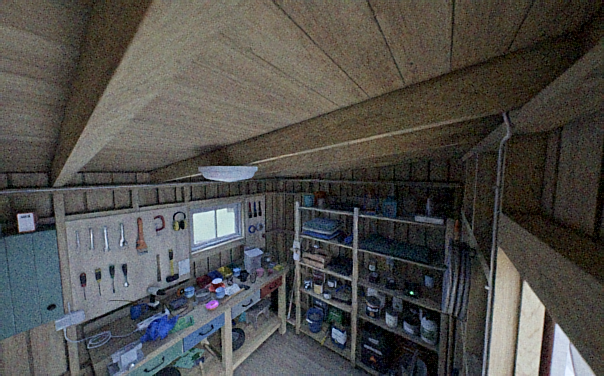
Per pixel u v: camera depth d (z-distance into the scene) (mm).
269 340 2492
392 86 546
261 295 2219
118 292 1662
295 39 337
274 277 2338
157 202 1949
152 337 1447
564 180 403
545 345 536
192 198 2199
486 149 859
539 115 345
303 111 676
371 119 617
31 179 1335
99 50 234
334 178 2686
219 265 2506
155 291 1753
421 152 1536
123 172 1793
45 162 1111
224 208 2541
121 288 1676
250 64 395
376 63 429
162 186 1898
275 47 353
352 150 1265
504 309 547
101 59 231
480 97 464
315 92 542
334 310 2575
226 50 349
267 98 553
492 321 564
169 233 1954
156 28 151
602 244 300
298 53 374
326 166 2048
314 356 2275
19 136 677
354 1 275
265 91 511
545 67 403
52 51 317
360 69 447
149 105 533
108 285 1609
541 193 494
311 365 2170
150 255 1834
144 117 609
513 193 522
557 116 345
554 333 499
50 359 1435
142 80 217
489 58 449
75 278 1461
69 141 499
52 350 1441
